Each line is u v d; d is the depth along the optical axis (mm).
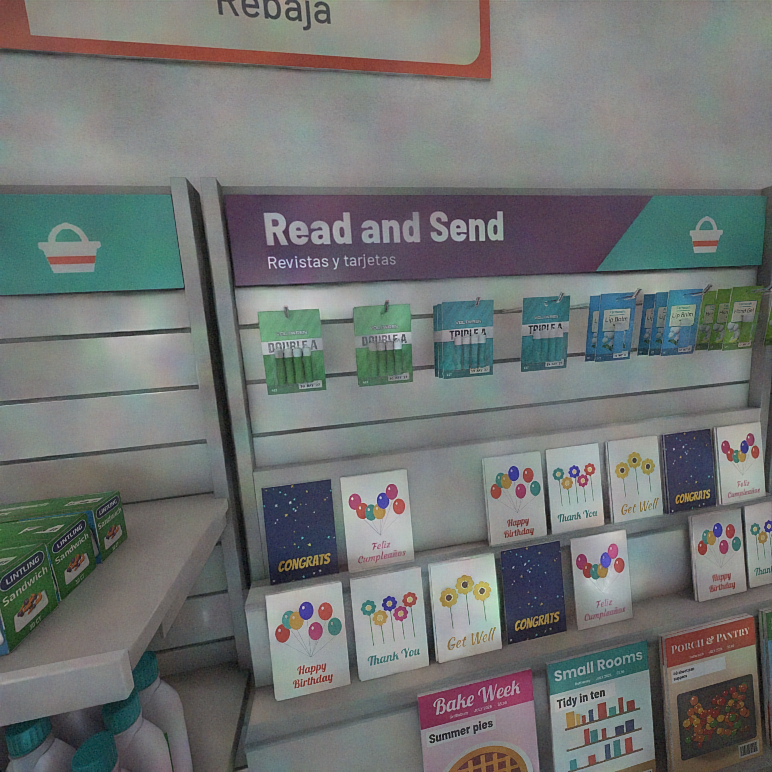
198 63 565
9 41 514
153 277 547
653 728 641
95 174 558
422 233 614
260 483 601
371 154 629
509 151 673
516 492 677
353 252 597
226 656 653
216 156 586
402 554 638
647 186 735
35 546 339
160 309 563
